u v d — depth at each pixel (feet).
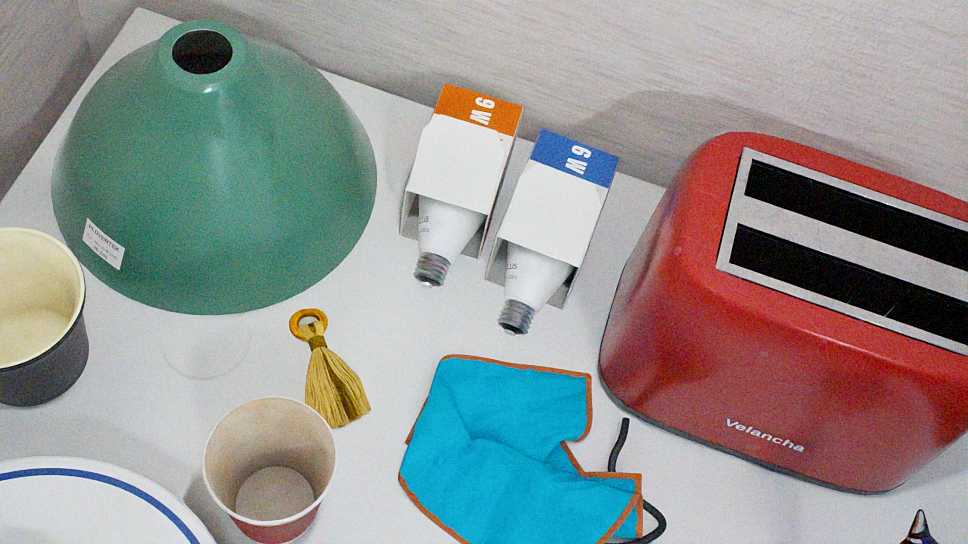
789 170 2.380
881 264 2.280
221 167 2.519
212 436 2.209
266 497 2.448
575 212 2.595
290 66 2.719
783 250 2.314
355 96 3.101
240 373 2.615
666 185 3.179
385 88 3.225
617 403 2.680
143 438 2.500
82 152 2.626
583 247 2.617
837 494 2.660
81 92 2.980
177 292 2.635
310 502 2.455
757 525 2.591
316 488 2.429
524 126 3.165
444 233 2.740
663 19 2.668
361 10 2.983
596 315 2.832
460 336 2.747
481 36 2.918
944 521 2.661
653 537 2.518
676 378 2.449
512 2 2.781
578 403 2.676
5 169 3.272
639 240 2.690
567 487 2.483
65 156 2.710
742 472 2.657
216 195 2.535
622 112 2.985
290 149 2.607
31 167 2.835
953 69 2.514
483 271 2.855
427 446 2.521
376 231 2.875
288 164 2.604
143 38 3.107
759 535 2.578
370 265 2.819
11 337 2.555
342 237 2.781
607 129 3.061
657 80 2.844
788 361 2.249
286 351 2.661
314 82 2.777
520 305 2.705
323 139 2.697
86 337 2.499
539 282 2.703
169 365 2.602
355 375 2.638
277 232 2.619
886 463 2.468
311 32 3.125
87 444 2.476
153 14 3.158
